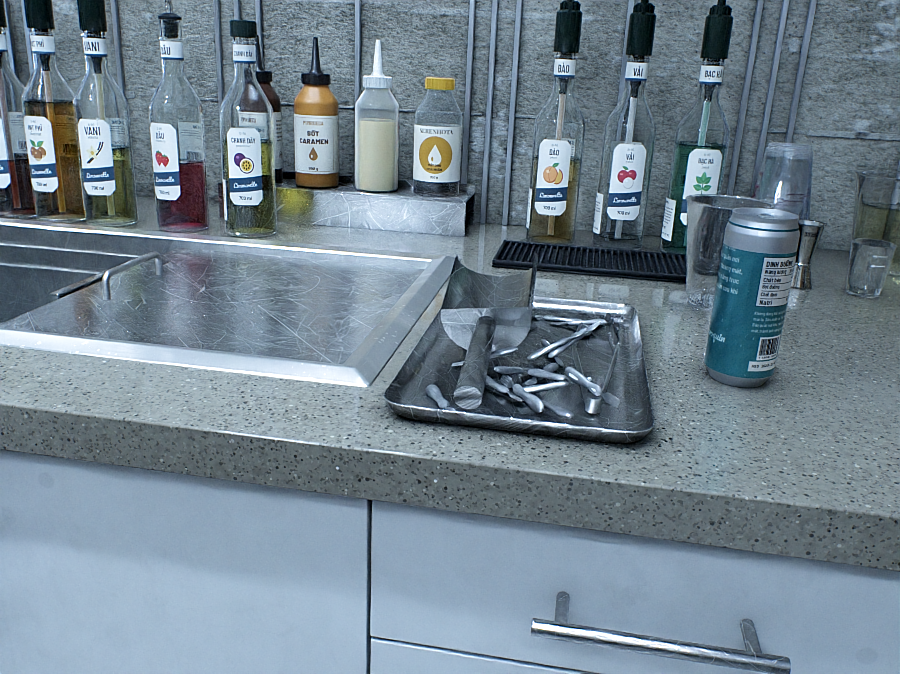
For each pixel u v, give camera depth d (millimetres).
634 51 1081
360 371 658
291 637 631
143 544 628
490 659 603
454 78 1252
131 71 1345
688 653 519
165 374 649
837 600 535
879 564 500
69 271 1130
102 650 673
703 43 1066
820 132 1181
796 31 1145
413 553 584
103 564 642
